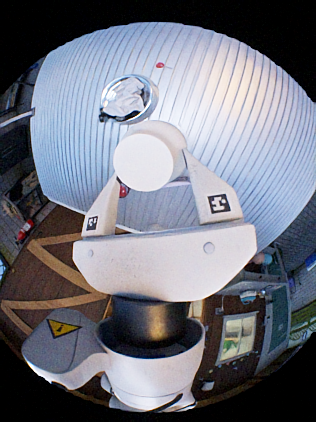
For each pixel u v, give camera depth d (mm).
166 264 60
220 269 51
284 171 257
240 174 335
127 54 107
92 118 302
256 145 248
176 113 260
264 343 464
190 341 62
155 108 259
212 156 325
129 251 70
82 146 377
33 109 200
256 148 254
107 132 332
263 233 470
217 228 60
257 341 546
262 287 845
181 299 51
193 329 65
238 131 243
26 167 1394
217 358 498
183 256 59
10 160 763
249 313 868
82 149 387
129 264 67
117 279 65
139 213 564
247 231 53
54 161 441
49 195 641
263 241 505
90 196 557
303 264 1549
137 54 110
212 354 554
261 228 454
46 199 1313
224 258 52
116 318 50
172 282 56
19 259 572
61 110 259
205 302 1019
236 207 67
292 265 1717
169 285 55
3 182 1009
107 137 345
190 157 101
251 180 342
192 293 50
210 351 587
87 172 461
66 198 611
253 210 407
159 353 52
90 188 521
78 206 637
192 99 218
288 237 1217
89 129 326
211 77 145
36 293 522
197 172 89
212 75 139
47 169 483
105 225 98
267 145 229
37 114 239
